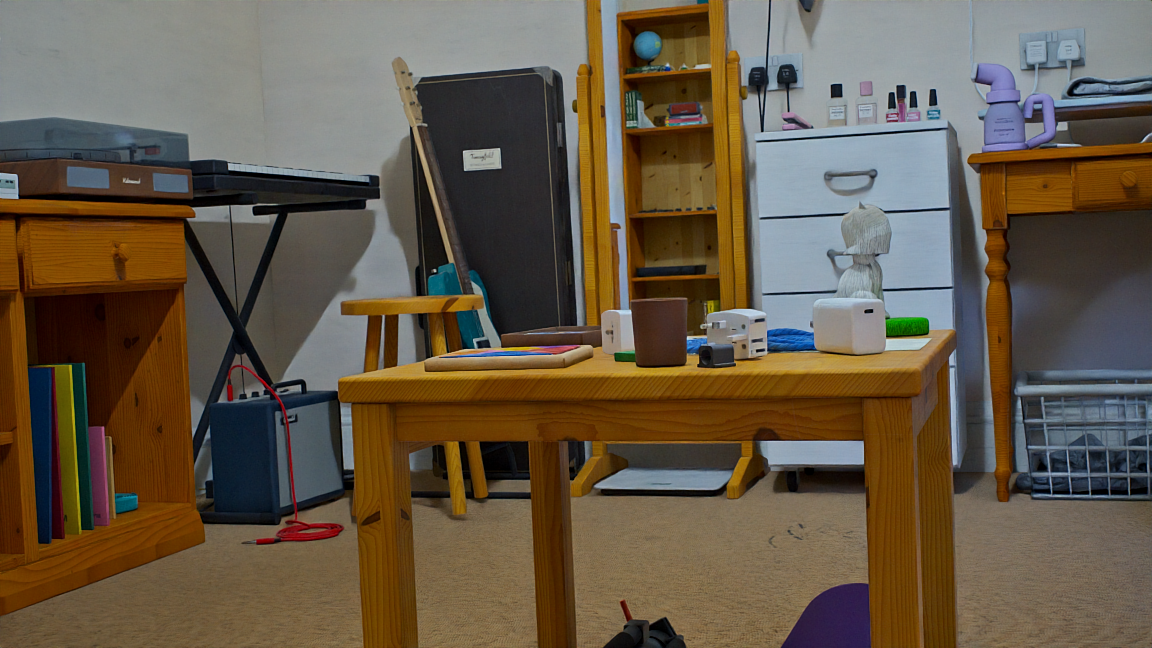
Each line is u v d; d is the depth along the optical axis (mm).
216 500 3216
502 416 1336
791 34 3523
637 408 1294
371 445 1367
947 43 3408
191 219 3641
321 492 3331
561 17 3707
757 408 1259
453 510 3057
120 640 2177
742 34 3561
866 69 3471
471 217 3617
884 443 1214
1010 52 3364
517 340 1645
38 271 2468
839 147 3107
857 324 1350
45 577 2477
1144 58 3274
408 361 3898
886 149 3076
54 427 2564
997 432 3002
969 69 3396
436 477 3717
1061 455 3166
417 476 3749
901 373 1198
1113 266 3319
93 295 2971
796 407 1248
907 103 3445
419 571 2577
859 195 3099
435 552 2742
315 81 3940
